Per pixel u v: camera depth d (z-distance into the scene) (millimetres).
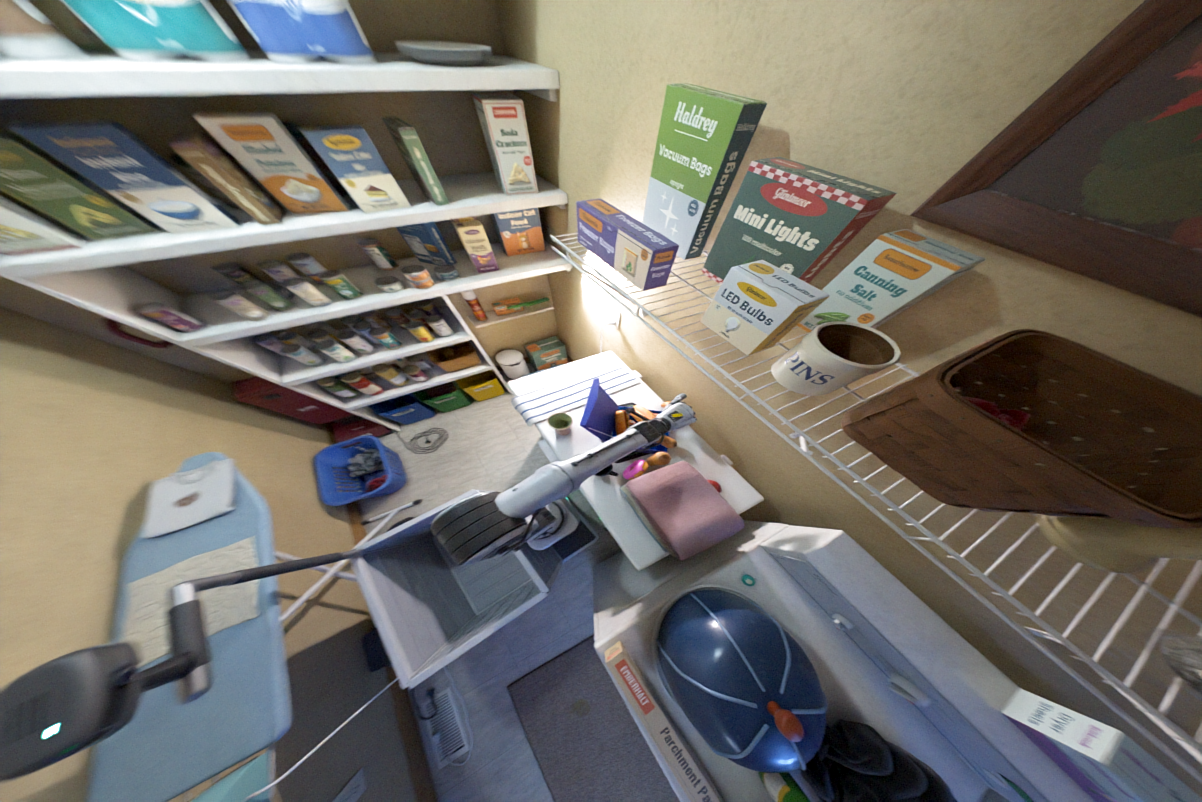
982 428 229
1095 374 284
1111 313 280
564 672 1213
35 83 442
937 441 267
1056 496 221
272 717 573
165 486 808
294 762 769
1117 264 256
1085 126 237
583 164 792
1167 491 217
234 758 541
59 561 641
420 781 999
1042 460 212
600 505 854
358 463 1573
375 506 1571
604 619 733
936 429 263
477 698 1162
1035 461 215
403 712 1093
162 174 594
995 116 271
